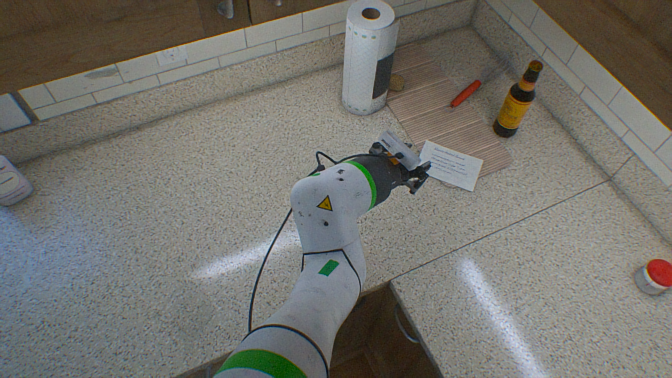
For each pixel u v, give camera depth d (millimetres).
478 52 1382
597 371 903
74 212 1043
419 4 1298
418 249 1029
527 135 1217
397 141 897
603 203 1113
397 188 1113
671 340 941
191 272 979
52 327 906
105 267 977
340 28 1240
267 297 957
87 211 1046
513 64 1327
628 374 902
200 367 893
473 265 1014
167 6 628
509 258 1026
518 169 1157
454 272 1003
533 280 1000
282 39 1182
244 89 1244
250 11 693
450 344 921
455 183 1121
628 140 1078
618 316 964
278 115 1219
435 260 1017
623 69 669
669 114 628
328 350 595
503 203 1102
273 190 1096
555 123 1244
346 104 1222
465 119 1232
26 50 589
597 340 936
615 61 676
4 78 605
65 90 1023
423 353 1105
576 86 1163
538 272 1011
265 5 696
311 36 1217
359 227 1052
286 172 1124
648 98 649
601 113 1121
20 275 959
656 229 1077
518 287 990
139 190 1081
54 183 1081
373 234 1044
